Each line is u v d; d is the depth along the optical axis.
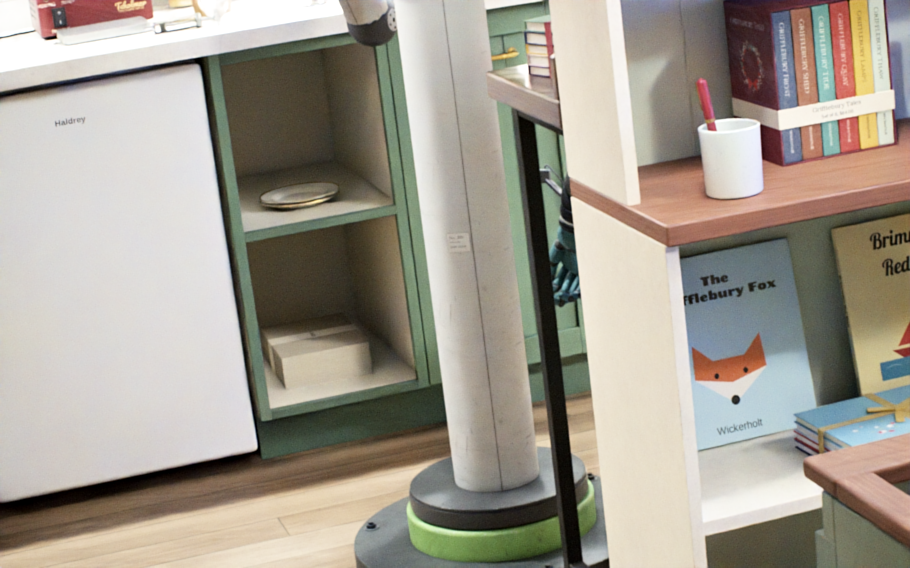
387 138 4.365
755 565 3.075
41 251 4.214
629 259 2.704
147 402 4.347
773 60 2.745
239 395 4.402
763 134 2.817
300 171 4.843
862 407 2.874
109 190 4.228
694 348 2.926
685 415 2.635
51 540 4.188
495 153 3.654
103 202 4.230
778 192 2.653
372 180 4.616
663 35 2.853
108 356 4.301
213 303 4.343
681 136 2.893
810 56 2.762
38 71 4.088
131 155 4.226
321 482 4.337
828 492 1.494
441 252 3.679
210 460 4.544
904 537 1.386
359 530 3.930
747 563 3.070
